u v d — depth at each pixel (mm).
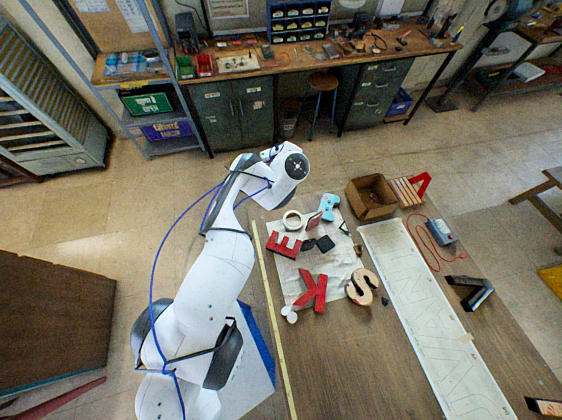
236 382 863
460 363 783
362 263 958
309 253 974
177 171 2186
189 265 1726
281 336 815
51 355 1088
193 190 2077
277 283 909
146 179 2129
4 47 1399
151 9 1601
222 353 364
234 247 403
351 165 2272
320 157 2319
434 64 2661
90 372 1386
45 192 2032
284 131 2344
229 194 469
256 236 1010
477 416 715
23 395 1328
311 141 2434
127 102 1788
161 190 2070
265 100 1857
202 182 2126
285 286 902
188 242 1820
